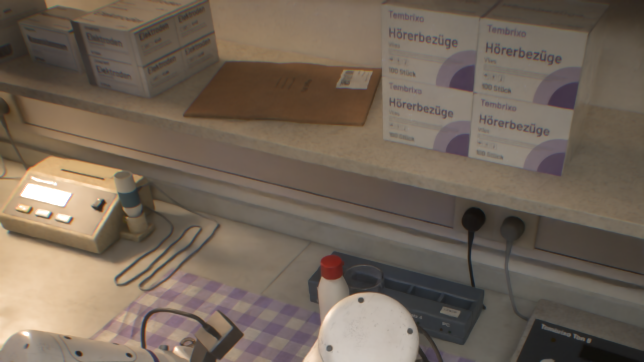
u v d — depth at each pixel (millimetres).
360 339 654
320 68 1155
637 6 949
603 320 1159
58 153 1698
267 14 1202
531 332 1154
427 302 1244
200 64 1156
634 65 999
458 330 1216
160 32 1057
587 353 1117
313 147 960
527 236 1183
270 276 1404
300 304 1337
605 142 964
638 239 1106
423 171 908
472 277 1270
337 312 656
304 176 1323
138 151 1479
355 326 655
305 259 1446
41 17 1160
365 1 1111
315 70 1147
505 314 1311
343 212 1421
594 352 1116
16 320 1309
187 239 1504
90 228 1439
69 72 1165
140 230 1481
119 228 1485
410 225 1289
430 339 854
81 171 1533
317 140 975
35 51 1176
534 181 887
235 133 994
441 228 1262
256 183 1390
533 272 1312
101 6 1348
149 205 1557
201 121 1023
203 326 773
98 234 1432
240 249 1475
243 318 1306
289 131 997
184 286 1379
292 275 1406
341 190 1306
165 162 1465
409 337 659
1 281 1399
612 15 969
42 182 1518
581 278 1274
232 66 1166
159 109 1055
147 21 1045
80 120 1495
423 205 1246
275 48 1240
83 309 1331
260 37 1238
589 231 1135
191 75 1146
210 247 1481
